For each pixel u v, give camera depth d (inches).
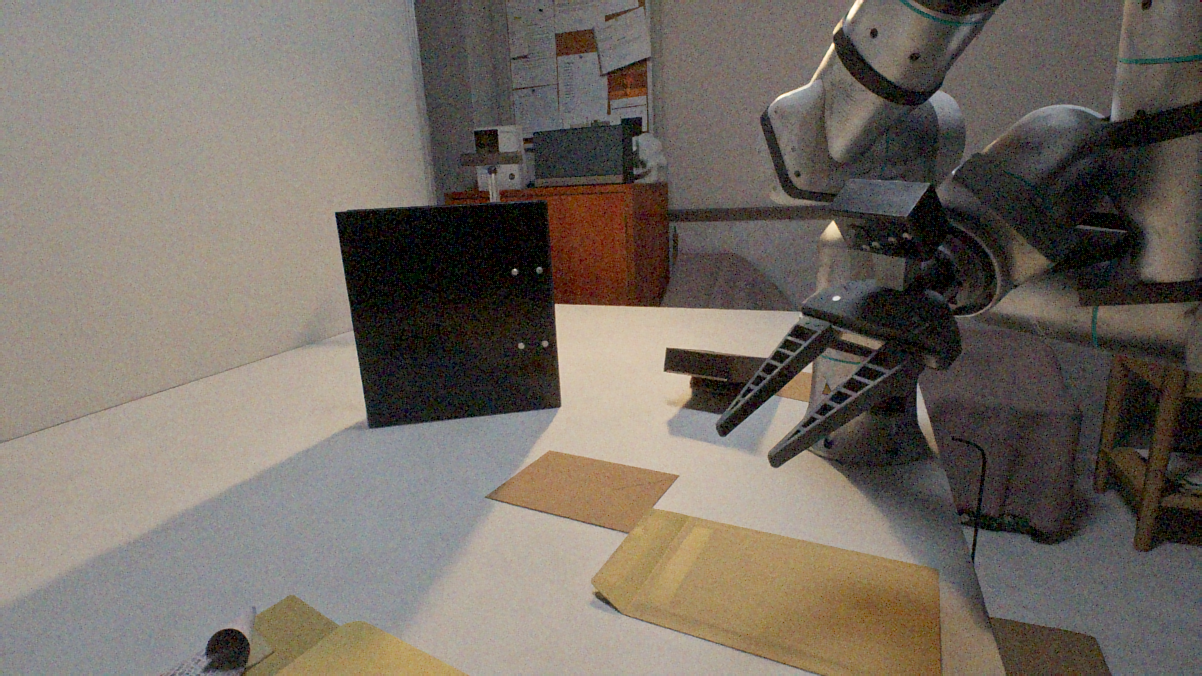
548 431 34.24
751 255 91.97
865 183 17.23
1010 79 74.10
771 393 17.95
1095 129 19.35
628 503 26.09
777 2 81.10
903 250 16.79
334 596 21.08
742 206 88.86
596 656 17.87
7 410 36.55
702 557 21.87
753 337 51.86
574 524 24.82
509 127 83.02
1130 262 18.70
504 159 66.22
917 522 23.83
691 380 39.48
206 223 47.27
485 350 35.96
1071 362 80.34
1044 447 66.21
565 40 92.31
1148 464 64.52
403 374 35.39
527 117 98.41
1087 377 80.11
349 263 33.35
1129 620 56.46
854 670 16.85
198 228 46.71
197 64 46.01
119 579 22.60
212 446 34.36
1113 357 74.34
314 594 21.24
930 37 19.64
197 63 46.01
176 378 45.74
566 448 31.94
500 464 30.47
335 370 47.99
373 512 26.48
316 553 23.66
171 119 44.46
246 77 49.75
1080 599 59.44
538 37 94.06
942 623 18.52
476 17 93.45
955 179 17.34
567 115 94.78
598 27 89.37
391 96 65.35
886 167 25.77
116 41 40.92
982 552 67.32
